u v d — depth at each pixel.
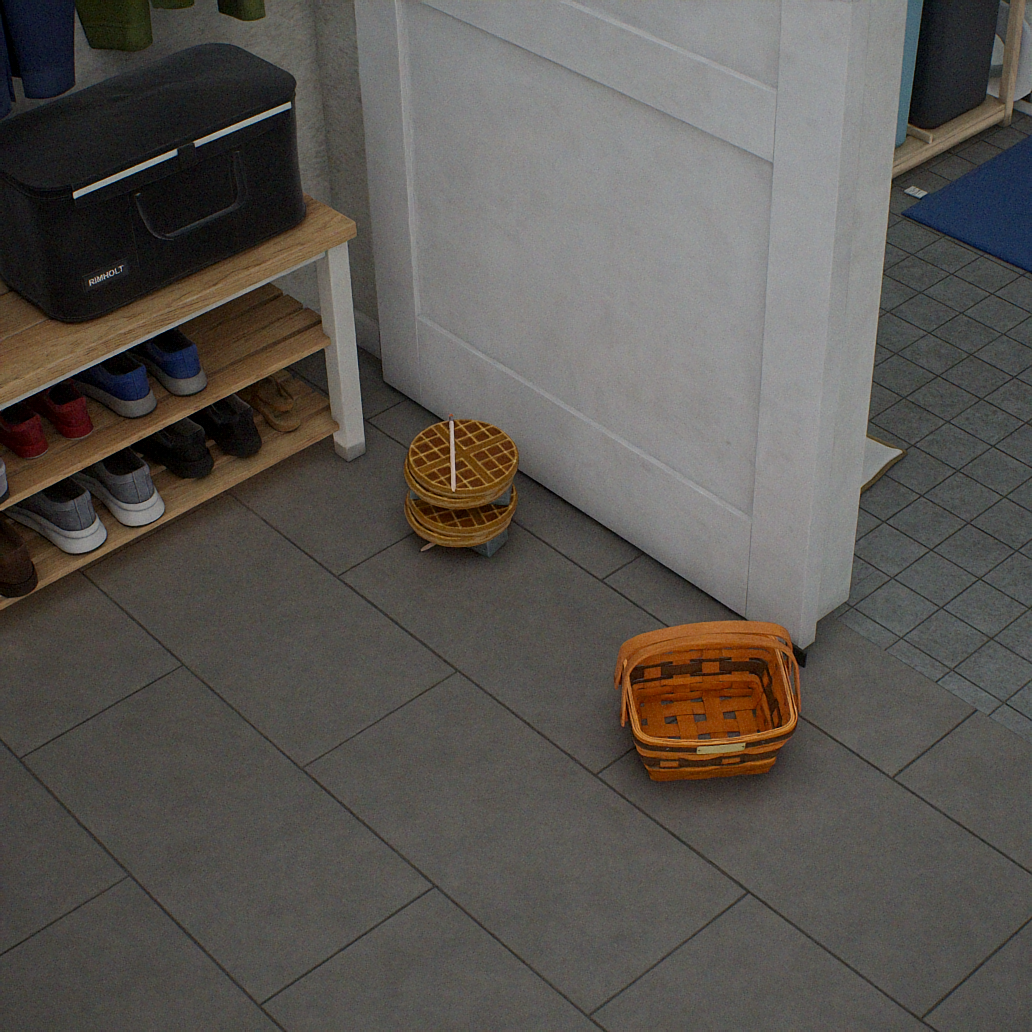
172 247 2.909
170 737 2.831
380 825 2.689
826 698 2.865
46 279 2.831
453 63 2.949
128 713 2.872
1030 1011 2.404
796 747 2.788
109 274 2.844
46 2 2.711
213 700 2.891
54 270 2.811
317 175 3.449
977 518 3.187
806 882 2.589
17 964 2.500
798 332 2.608
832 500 2.856
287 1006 2.445
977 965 2.468
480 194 3.048
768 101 2.456
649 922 2.543
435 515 3.087
